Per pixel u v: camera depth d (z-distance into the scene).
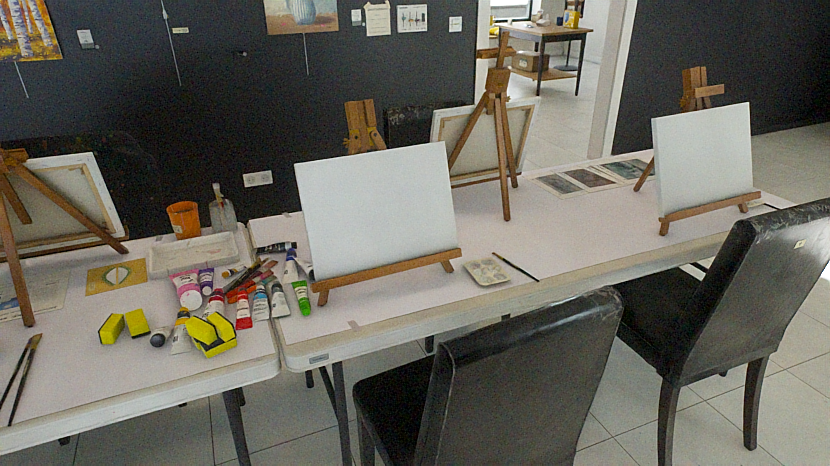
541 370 0.995
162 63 2.817
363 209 1.344
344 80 3.231
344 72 3.210
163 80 2.853
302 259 1.569
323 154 3.381
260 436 1.914
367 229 1.355
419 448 1.061
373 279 1.467
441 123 1.693
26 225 1.458
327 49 3.114
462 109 1.692
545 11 8.449
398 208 1.381
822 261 1.479
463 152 1.837
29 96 2.658
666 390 1.613
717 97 4.548
